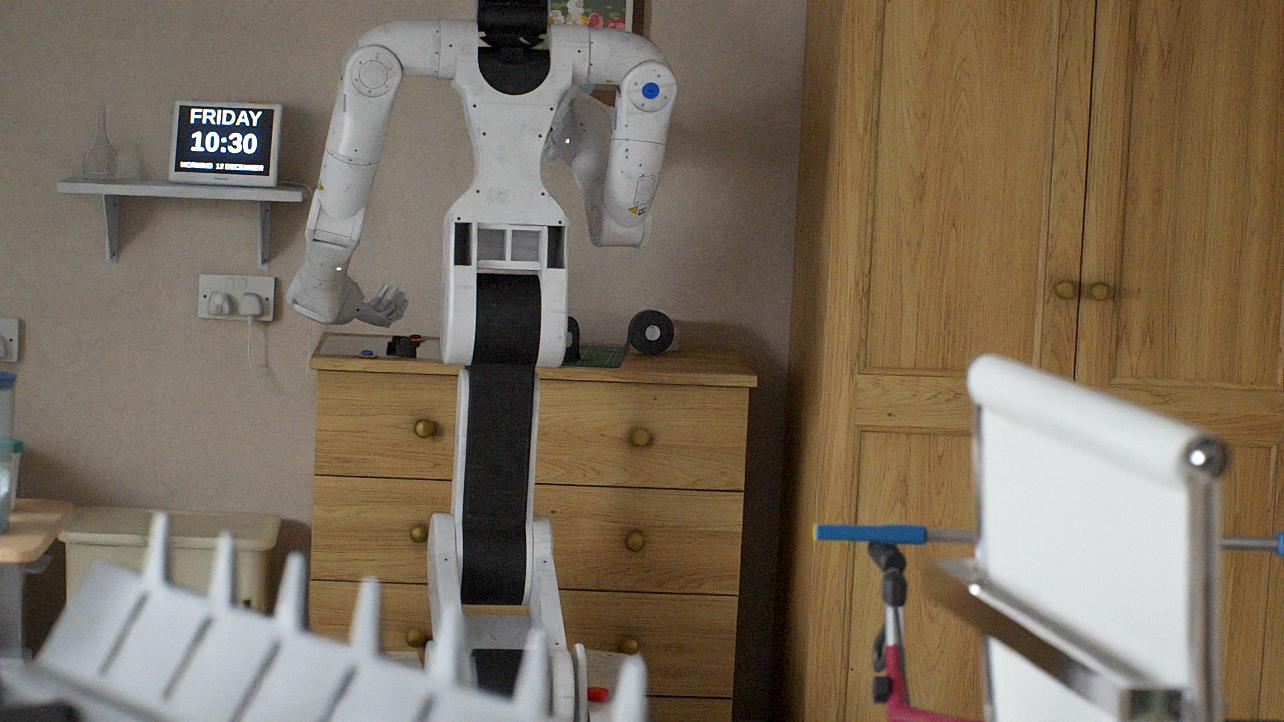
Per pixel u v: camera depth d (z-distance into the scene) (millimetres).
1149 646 2083
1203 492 1978
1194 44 5175
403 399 5284
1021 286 5205
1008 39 5154
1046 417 2235
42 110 5638
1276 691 5309
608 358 5442
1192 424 5244
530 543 4967
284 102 5665
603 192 5038
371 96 4862
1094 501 2181
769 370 5781
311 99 5668
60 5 5618
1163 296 5222
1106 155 5180
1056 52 5156
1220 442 1976
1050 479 2278
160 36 5636
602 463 5318
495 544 4956
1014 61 5159
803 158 5637
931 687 5277
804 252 5557
